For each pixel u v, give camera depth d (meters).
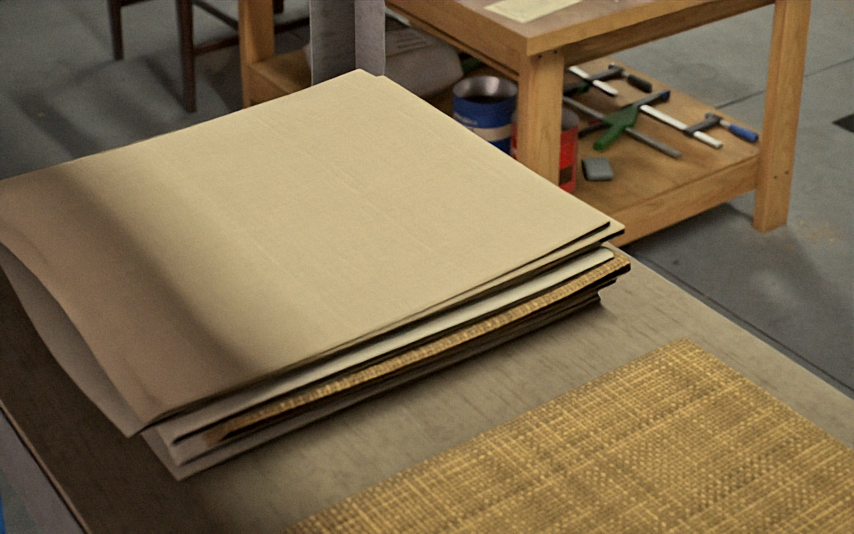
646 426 0.660
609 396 0.680
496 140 3.356
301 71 3.869
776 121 3.409
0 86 4.237
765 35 4.700
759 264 3.397
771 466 0.636
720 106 4.196
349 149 0.819
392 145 0.823
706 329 0.736
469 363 0.706
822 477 0.629
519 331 0.727
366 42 0.995
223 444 0.639
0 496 2.484
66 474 0.626
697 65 4.466
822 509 0.611
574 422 0.661
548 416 0.665
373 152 0.816
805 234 3.529
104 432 0.653
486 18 2.823
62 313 0.690
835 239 3.509
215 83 4.282
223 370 0.625
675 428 0.659
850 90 4.314
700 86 4.322
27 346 0.713
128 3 4.391
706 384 0.690
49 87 4.236
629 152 3.465
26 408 0.668
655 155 3.453
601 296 0.763
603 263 0.741
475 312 0.694
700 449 0.645
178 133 0.833
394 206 0.763
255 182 0.781
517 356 0.712
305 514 0.606
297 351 0.640
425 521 0.599
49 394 0.678
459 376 0.696
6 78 4.289
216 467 0.632
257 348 0.642
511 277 0.706
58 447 0.643
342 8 0.992
